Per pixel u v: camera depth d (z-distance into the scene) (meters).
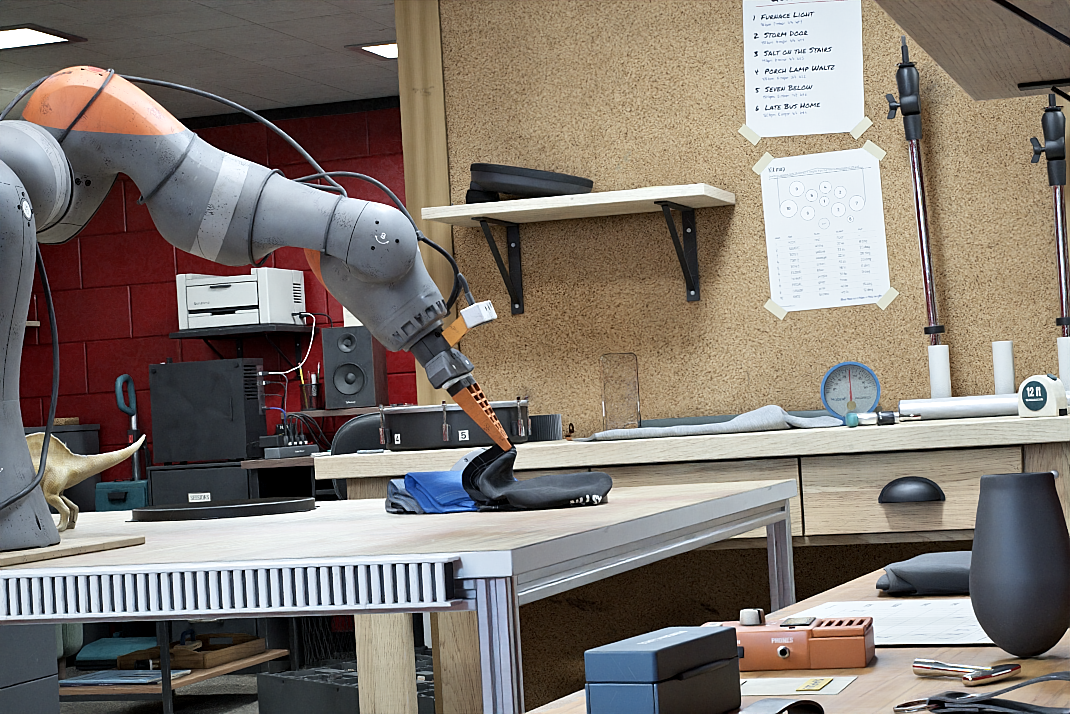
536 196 3.994
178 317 8.052
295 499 3.275
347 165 8.262
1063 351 3.789
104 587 2.103
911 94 3.859
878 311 3.983
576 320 4.153
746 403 4.056
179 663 6.683
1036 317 3.900
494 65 4.203
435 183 4.231
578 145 4.153
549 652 4.168
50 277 8.637
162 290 8.491
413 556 2.038
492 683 2.026
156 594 2.087
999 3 1.509
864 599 1.739
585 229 4.149
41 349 8.648
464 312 2.807
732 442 3.535
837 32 4.006
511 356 4.192
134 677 6.414
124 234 8.540
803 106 4.024
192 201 2.758
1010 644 1.301
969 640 1.404
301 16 6.483
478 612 2.029
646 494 3.019
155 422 7.845
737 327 4.061
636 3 4.120
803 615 1.621
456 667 4.147
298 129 8.322
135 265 8.526
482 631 2.028
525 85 4.184
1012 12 1.514
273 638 7.620
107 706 7.027
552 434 4.015
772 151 4.042
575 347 4.154
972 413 3.762
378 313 2.820
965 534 3.466
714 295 4.074
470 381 2.865
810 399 4.020
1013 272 3.912
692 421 3.924
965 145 3.937
